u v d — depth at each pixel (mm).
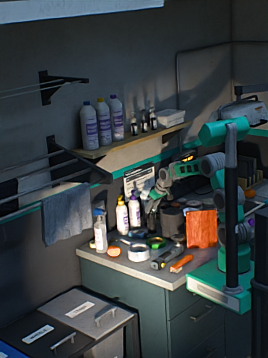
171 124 3181
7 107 2532
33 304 2849
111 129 2931
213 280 2448
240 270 2475
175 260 2794
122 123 2939
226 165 2180
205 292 2454
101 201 3022
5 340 2563
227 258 2303
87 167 2606
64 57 2724
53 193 2821
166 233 3007
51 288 2922
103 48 2903
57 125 2764
